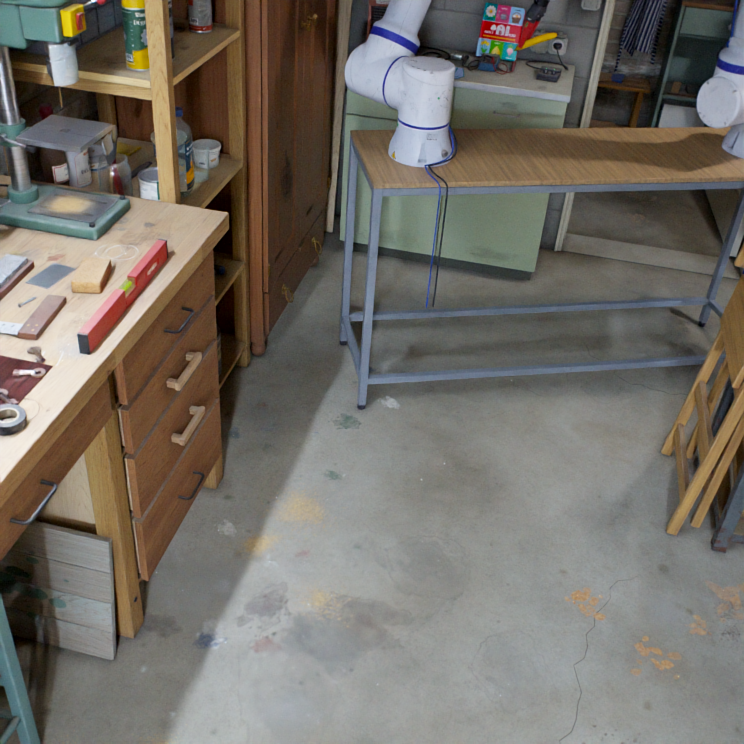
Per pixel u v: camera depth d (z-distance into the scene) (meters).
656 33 4.777
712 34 4.573
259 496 2.731
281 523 2.645
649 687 2.260
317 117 3.365
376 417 3.079
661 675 2.292
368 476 2.834
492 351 3.453
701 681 2.284
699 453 2.800
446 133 2.737
